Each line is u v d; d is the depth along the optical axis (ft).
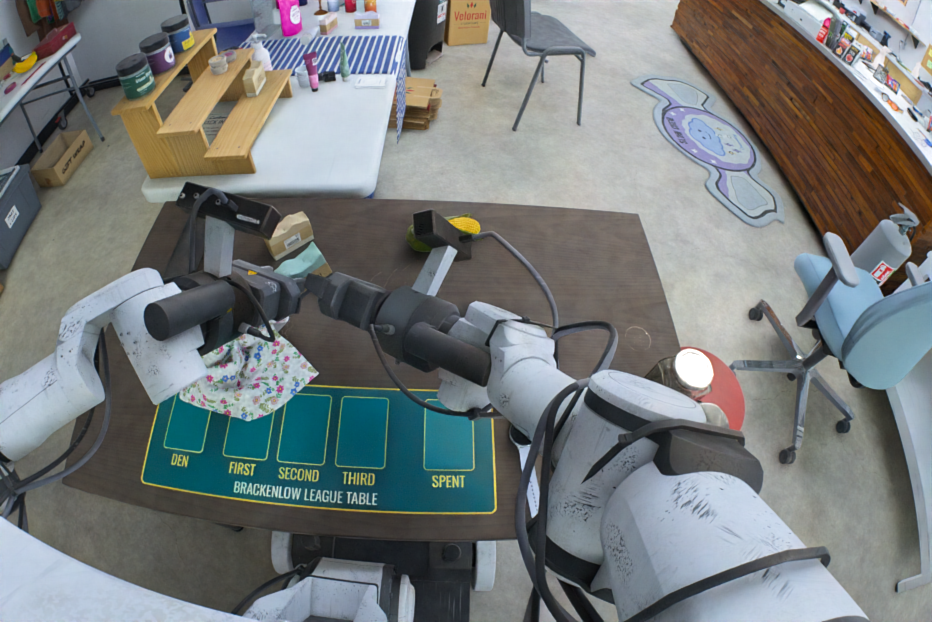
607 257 2.885
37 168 6.074
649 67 10.092
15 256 5.304
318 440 2.063
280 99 3.707
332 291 1.703
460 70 8.896
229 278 1.489
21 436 0.856
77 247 5.522
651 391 0.836
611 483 0.764
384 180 6.678
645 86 9.302
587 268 2.816
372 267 2.683
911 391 4.321
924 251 4.680
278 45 4.372
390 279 2.643
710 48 9.810
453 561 3.245
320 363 2.298
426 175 6.809
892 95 5.417
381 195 6.484
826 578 0.342
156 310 1.060
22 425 0.859
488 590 3.390
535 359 1.362
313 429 2.091
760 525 0.470
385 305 1.680
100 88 8.305
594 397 0.833
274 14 4.987
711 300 5.880
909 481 4.287
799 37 6.520
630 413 0.759
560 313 2.602
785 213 7.282
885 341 3.122
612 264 2.854
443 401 1.610
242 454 1.974
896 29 8.833
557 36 6.977
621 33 11.311
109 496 1.727
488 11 9.135
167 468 1.872
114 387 2.065
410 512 1.912
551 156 7.358
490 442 2.136
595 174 7.195
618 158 7.537
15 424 0.840
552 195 6.781
